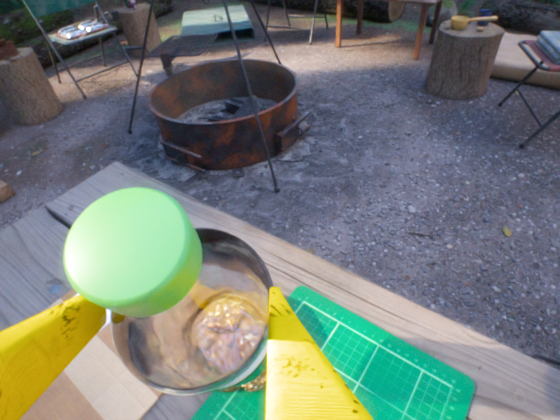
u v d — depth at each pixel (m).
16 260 0.513
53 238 0.543
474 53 2.122
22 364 0.086
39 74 2.400
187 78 2.284
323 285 0.445
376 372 0.358
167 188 0.617
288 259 0.481
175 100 2.272
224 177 1.855
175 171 1.920
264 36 3.482
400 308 0.414
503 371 0.351
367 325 0.398
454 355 0.368
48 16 4.317
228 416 0.337
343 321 0.404
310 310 0.417
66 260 0.073
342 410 0.063
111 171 0.670
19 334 0.091
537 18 3.108
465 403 0.330
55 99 2.561
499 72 2.478
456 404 0.330
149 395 0.355
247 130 1.761
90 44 3.802
